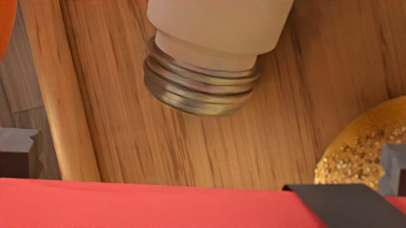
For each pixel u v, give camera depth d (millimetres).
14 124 1181
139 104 325
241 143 314
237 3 258
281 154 310
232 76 275
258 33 266
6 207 138
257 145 312
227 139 316
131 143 330
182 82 276
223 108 279
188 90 275
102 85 329
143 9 317
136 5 318
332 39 295
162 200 139
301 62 301
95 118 333
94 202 139
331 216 127
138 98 325
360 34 292
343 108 299
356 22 291
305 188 143
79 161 326
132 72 324
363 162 271
